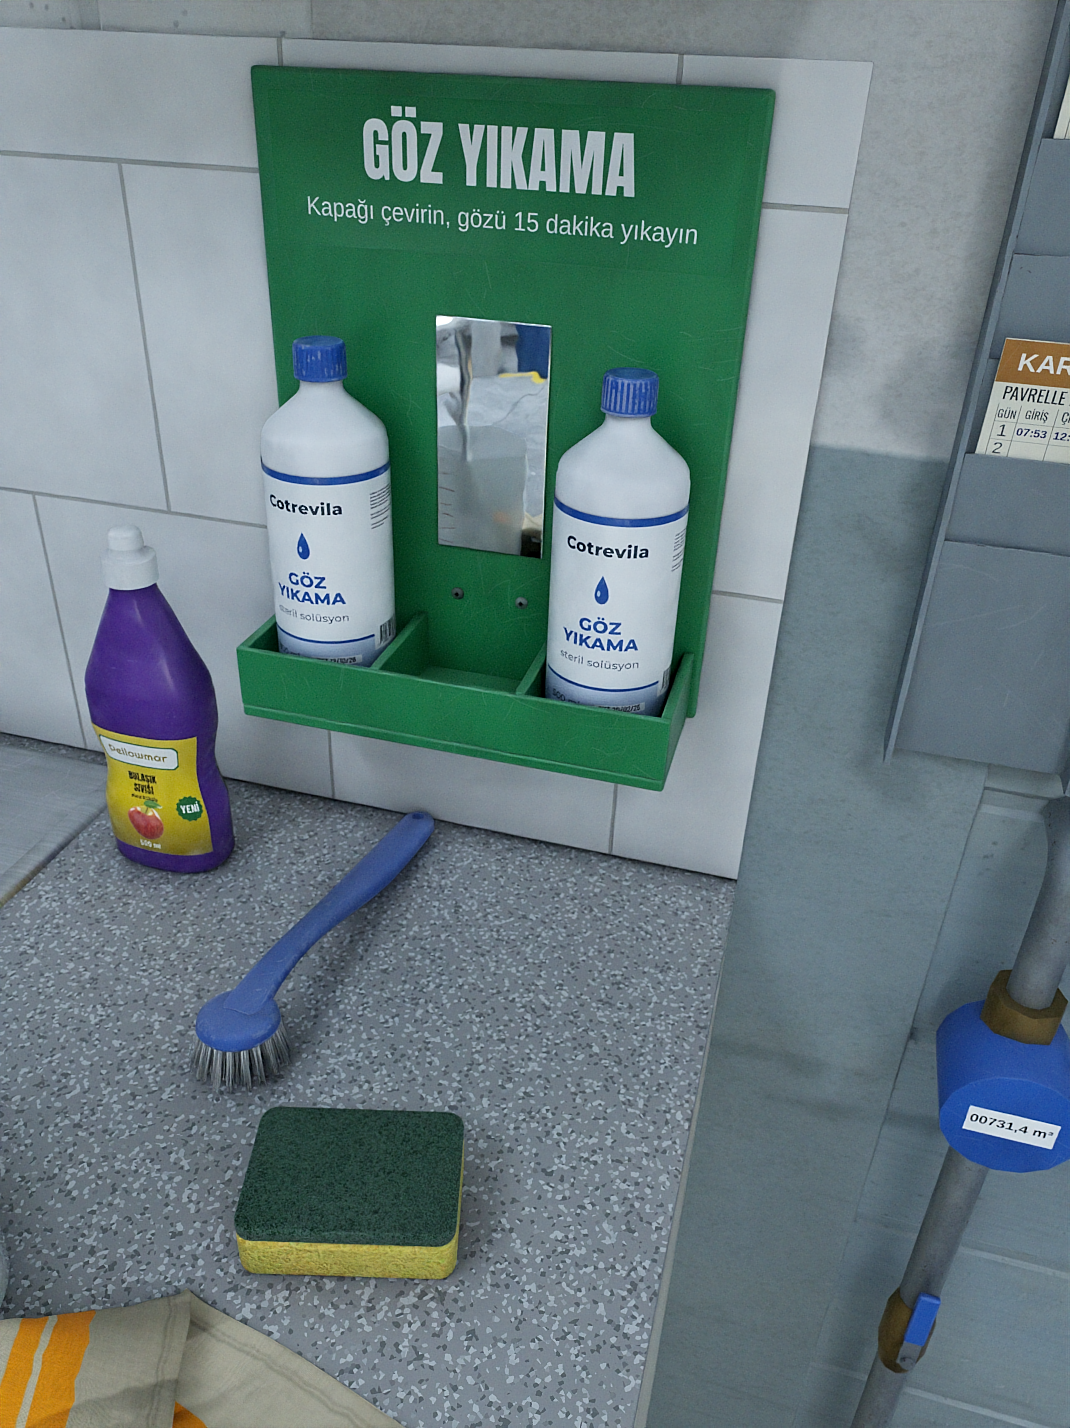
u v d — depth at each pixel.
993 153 0.493
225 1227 0.499
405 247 0.569
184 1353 0.448
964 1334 0.895
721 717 0.662
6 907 0.675
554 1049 0.595
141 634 0.627
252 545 0.693
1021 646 0.578
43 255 0.634
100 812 0.760
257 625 0.723
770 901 0.730
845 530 0.594
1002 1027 0.655
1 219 0.630
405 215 0.561
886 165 0.506
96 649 0.642
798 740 0.665
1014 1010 0.645
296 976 0.634
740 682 0.647
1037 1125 0.640
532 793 0.729
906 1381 0.863
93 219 0.615
